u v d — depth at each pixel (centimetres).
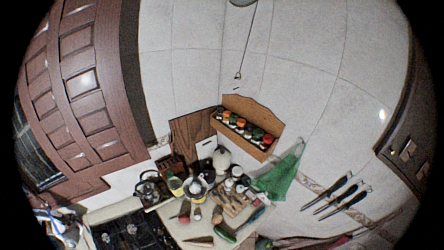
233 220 53.9
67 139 16.3
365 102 18.5
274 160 53.0
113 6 10.4
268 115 46.7
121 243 25.1
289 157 46.1
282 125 43.3
